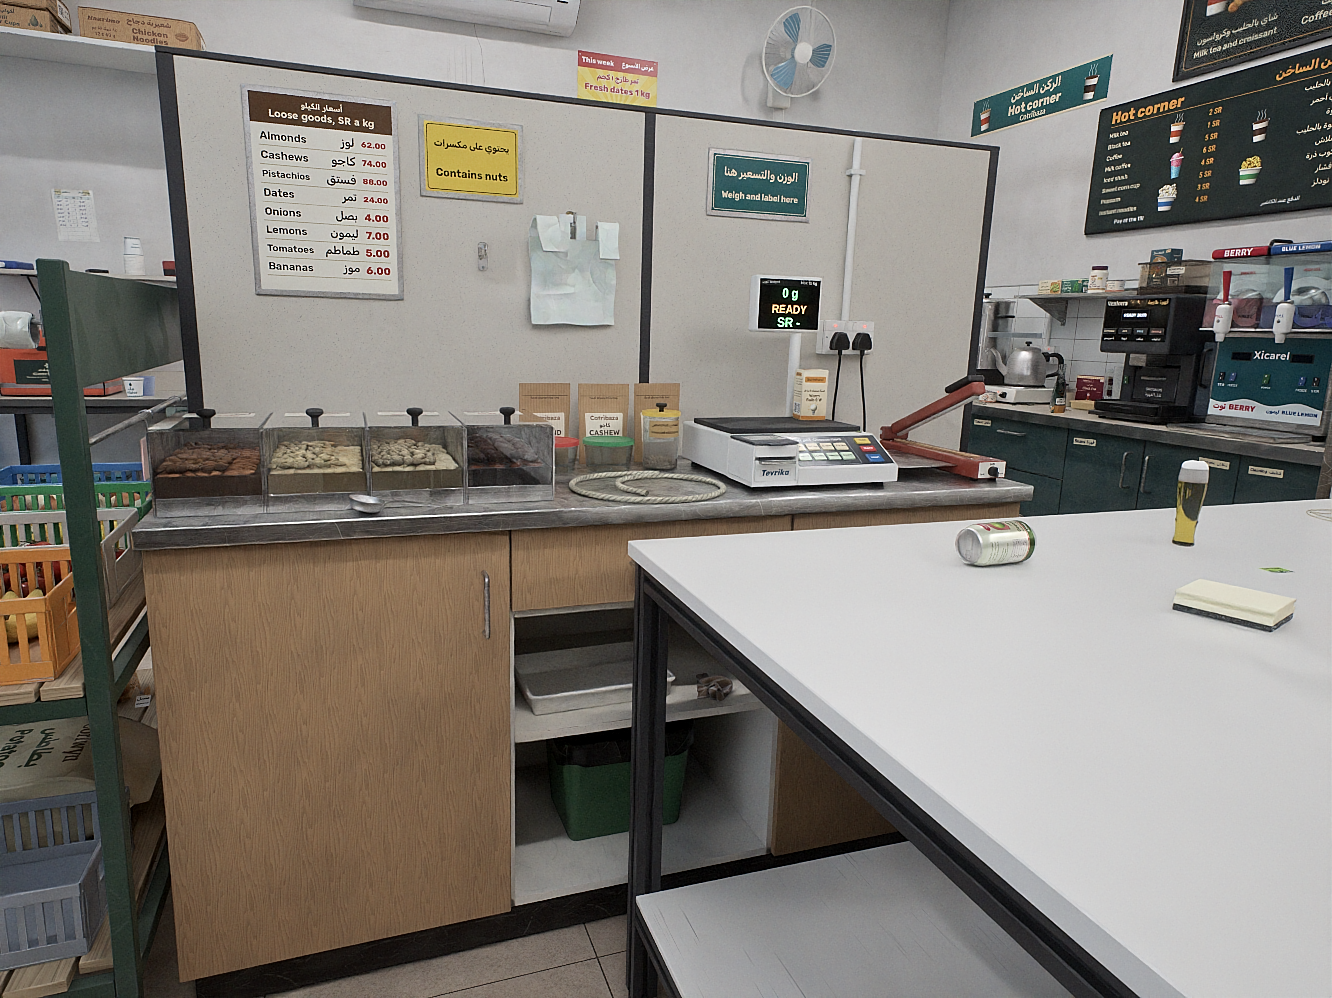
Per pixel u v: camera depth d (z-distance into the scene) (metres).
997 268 4.564
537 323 1.954
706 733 2.133
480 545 1.482
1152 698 0.860
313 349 1.831
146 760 1.745
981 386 1.896
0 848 1.522
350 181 1.786
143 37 3.365
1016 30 4.381
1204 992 0.479
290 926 1.503
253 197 1.734
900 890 1.535
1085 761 0.729
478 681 1.530
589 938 1.728
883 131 4.859
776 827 1.822
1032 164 4.312
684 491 1.674
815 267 2.192
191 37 3.415
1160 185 3.629
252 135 1.712
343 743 1.470
